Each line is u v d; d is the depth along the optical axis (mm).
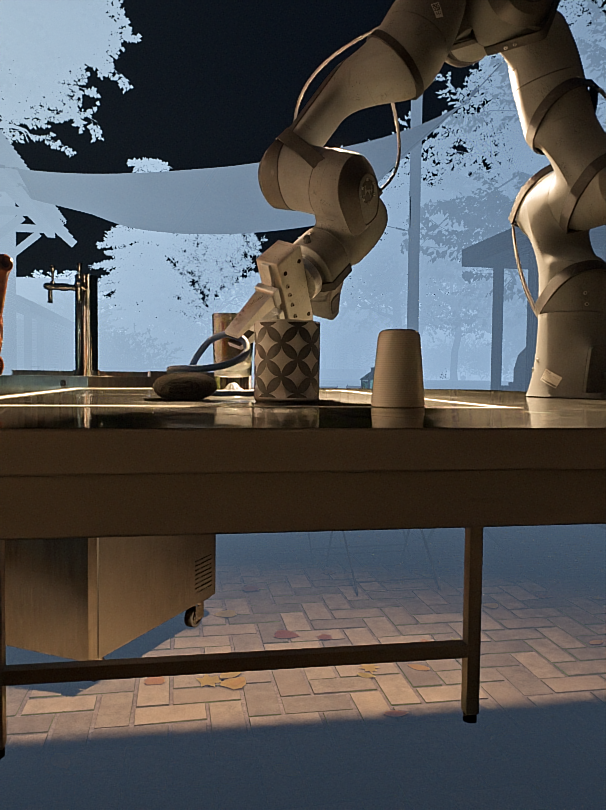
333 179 954
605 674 2238
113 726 1868
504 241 5136
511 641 2501
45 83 24714
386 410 639
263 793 1579
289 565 3468
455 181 34507
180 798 1551
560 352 1126
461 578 3280
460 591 3078
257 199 6923
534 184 1193
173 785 1600
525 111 1123
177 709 1962
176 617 2712
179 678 2164
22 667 1713
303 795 1566
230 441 403
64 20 23161
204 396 834
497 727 1878
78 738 1804
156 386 829
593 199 1060
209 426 414
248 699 2030
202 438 401
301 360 792
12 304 15162
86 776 1633
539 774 1663
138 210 7394
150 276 45373
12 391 1147
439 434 425
